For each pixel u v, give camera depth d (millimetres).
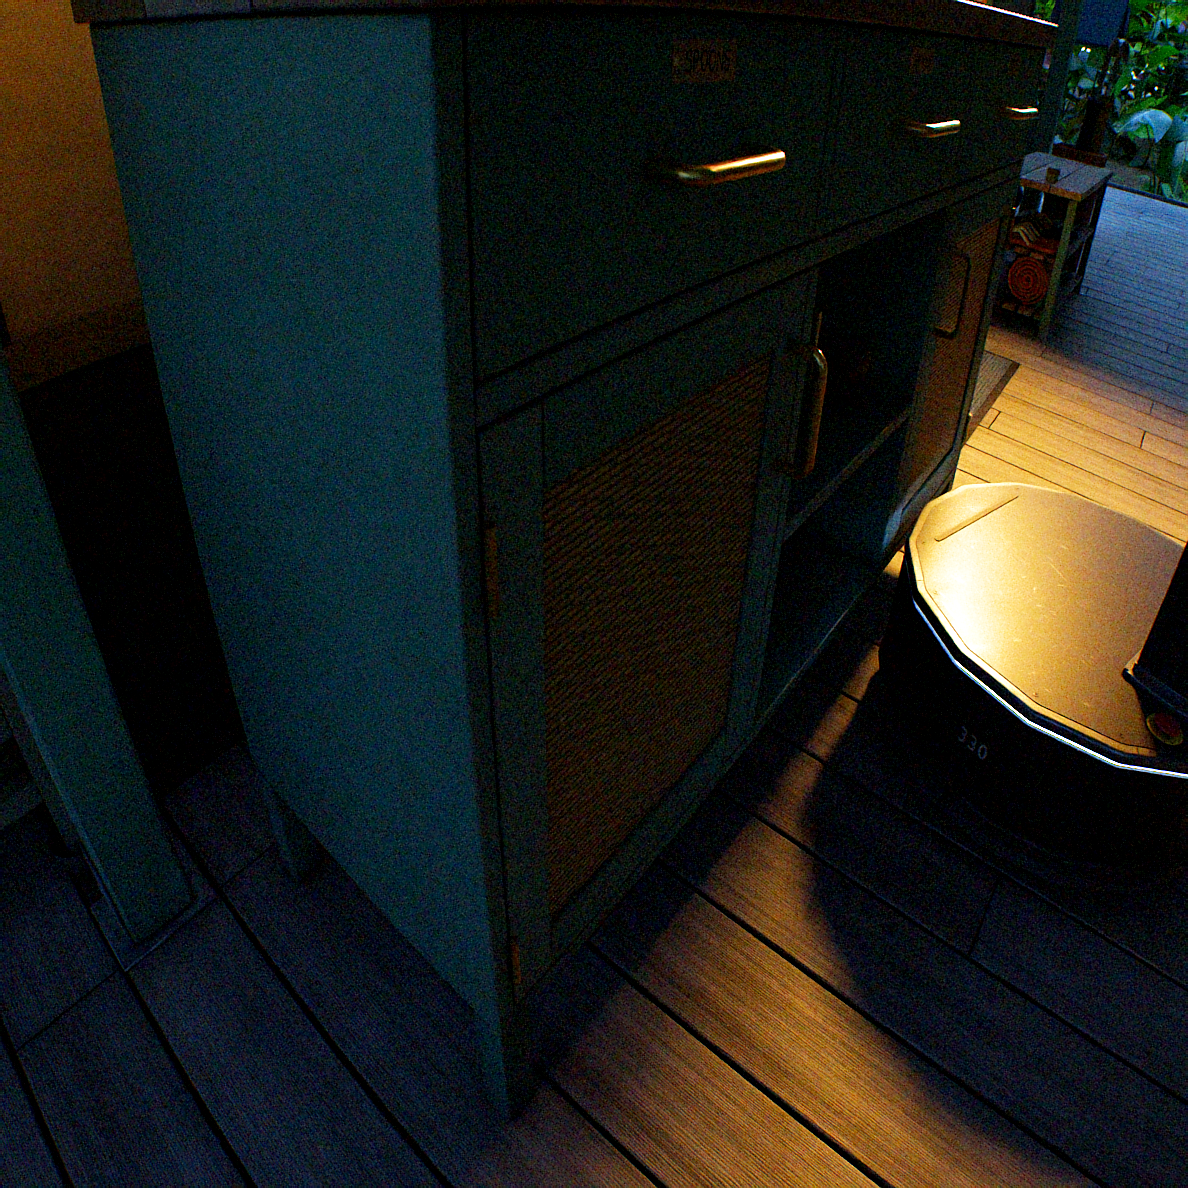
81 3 495
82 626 717
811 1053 844
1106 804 873
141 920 880
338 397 458
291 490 549
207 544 727
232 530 664
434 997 882
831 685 1301
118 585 934
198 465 668
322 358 455
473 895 595
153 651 1008
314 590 584
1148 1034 843
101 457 868
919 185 828
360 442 459
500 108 349
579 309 445
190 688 1057
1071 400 2271
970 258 983
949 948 941
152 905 887
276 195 426
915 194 826
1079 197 2391
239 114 423
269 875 987
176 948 897
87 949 882
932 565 1095
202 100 446
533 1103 798
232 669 819
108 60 518
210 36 414
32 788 891
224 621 776
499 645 492
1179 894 988
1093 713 879
